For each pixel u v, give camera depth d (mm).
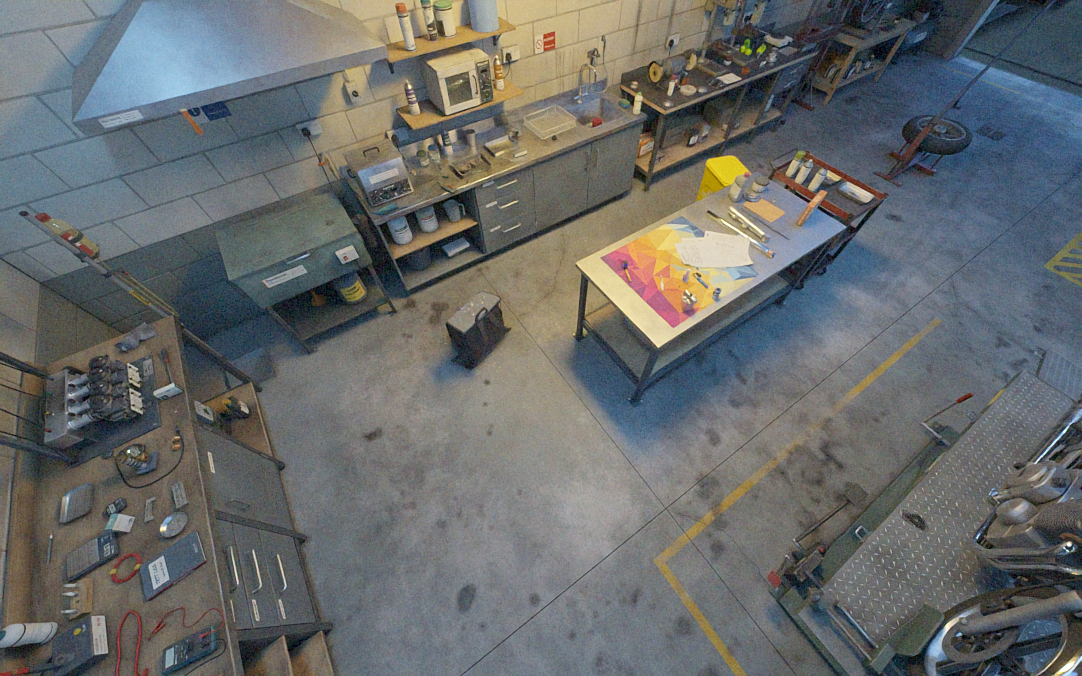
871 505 2517
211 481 1892
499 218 3444
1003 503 1690
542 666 2111
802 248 2654
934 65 6097
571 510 2544
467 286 3612
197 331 3228
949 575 1808
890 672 1619
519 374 3100
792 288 3283
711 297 2414
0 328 2049
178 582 1564
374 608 2256
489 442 2796
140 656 1436
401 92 2854
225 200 2702
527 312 3443
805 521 2502
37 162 2099
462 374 3102
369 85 2714
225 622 1491
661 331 2279
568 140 3328
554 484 2634
